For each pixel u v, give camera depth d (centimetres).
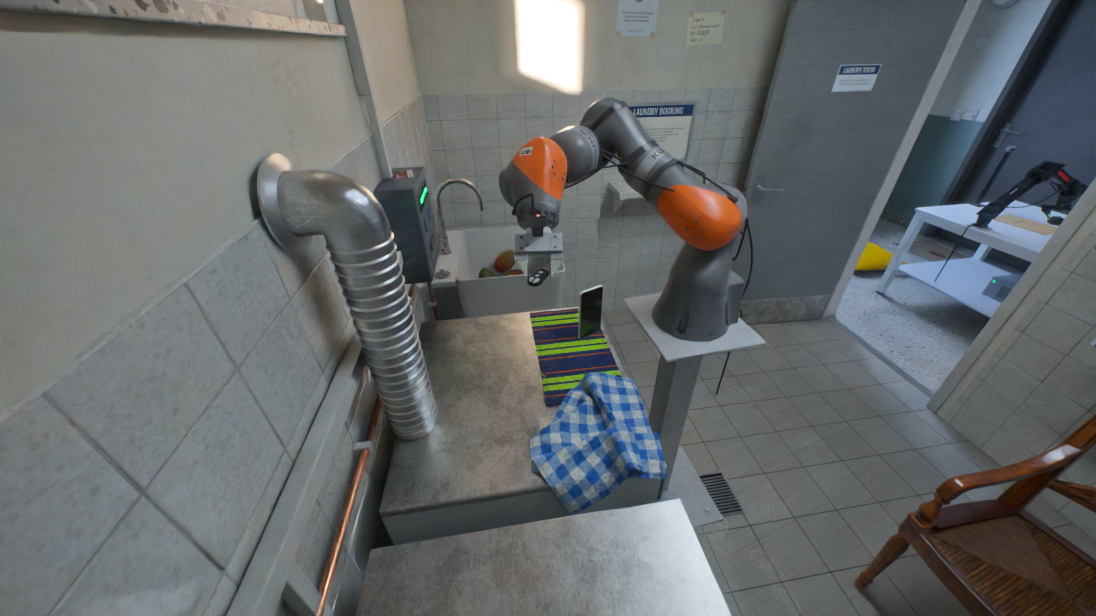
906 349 253.6
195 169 43.6
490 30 189.6
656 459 79.4
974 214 264.5
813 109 200.4
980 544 112.3
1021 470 108.5
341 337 76.1
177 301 38.8
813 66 189.5
